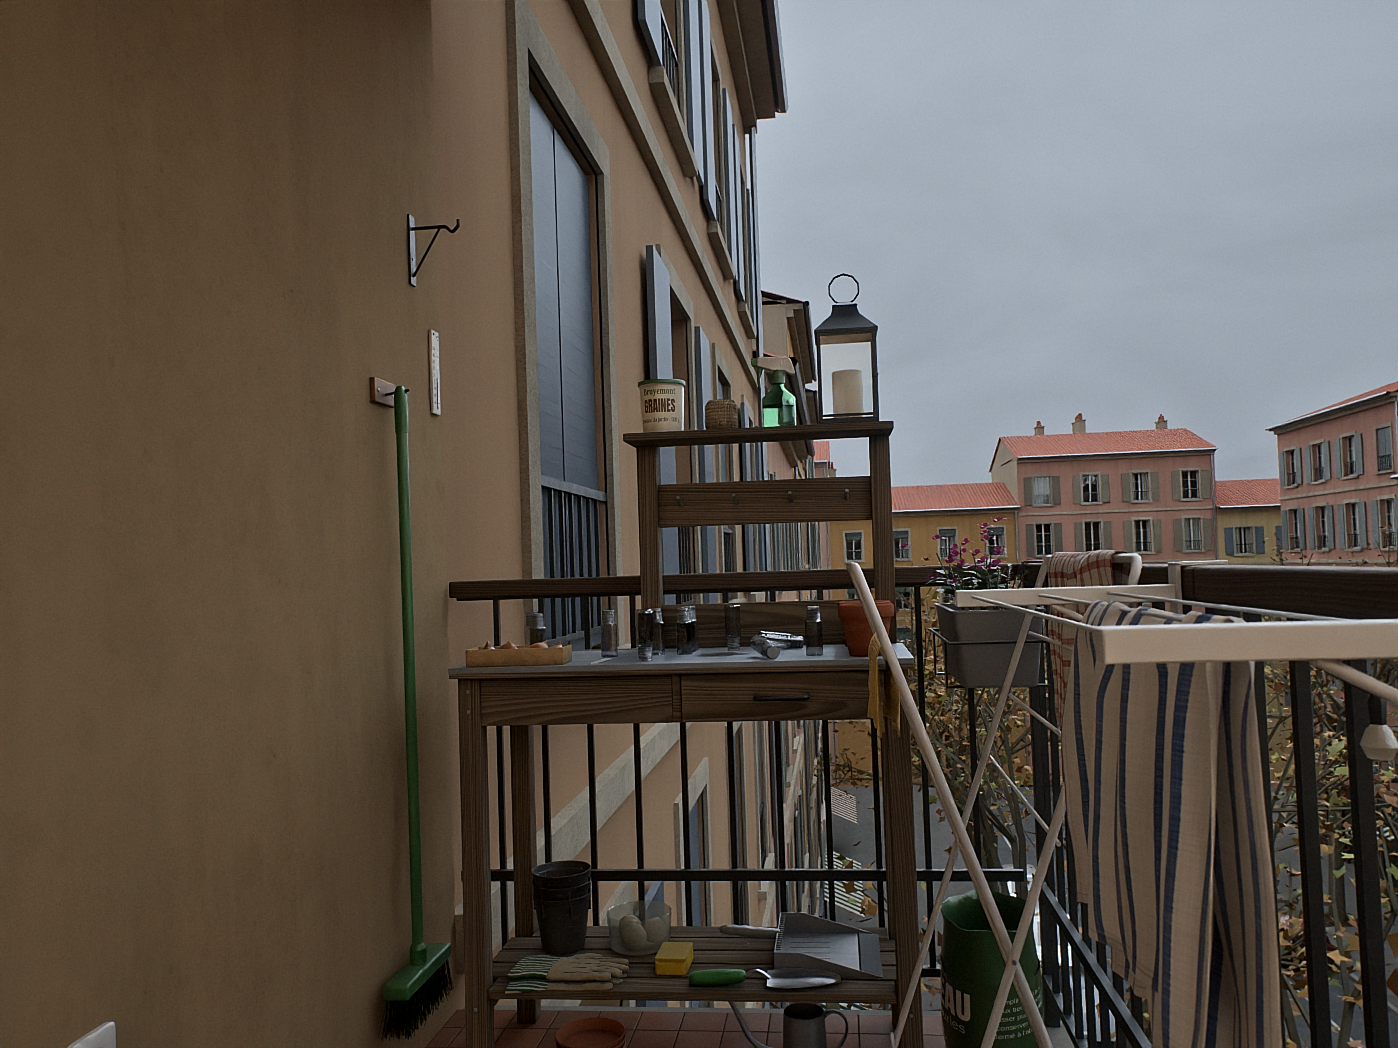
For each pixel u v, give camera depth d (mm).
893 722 1720
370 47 2265
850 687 2054
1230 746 711
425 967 2171
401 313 2370
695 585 2515
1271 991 659
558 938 2305
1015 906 2302
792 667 2056
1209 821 703
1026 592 1300
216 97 1681
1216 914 753
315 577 1934
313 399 1952
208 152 1652
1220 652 587
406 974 2134
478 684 2148
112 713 1387
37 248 1288
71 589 1321
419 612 2407
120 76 1454
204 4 1660
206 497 1609
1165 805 734
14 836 1219
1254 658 585
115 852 1384
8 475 1229
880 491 2395
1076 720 1046
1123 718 862
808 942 2317
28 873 1238
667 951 2210
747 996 2070
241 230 1735
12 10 1267
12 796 1218
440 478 2566
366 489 2158
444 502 2586
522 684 2142
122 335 1434
